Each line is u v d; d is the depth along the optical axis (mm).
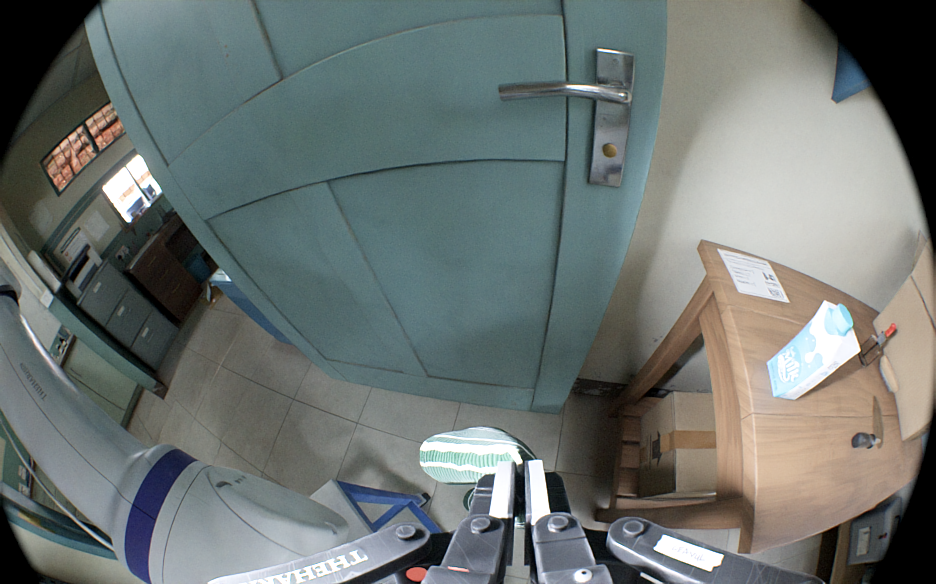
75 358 813
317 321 810
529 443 972
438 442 151
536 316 566
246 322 1646
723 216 328
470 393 989
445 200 388
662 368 610
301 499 256
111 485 91
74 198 680
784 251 294
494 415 1057
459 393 1013
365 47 203
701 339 590
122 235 1340
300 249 543
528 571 709
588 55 174
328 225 461
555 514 62
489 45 191
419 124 287
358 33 191
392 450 1039
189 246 2175
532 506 69
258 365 1404
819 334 131
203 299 1959
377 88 250
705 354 629
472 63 212
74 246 821
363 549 53
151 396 1453
